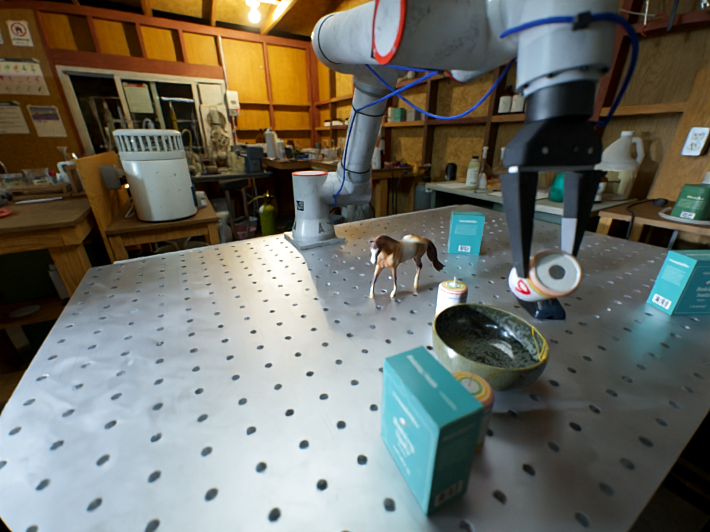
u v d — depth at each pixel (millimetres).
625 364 467
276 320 583
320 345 513
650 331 545
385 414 332
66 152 3143
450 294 534
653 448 343
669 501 982
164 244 3342
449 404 257
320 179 922
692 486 1021
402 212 3082
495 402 401
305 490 303
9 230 899
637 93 1389
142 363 473
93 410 394
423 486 276
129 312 611
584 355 486
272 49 3838
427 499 273
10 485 308
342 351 498
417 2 302
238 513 285
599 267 806
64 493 303
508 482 309
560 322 571
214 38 3510
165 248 1853
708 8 1147
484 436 331
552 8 271
